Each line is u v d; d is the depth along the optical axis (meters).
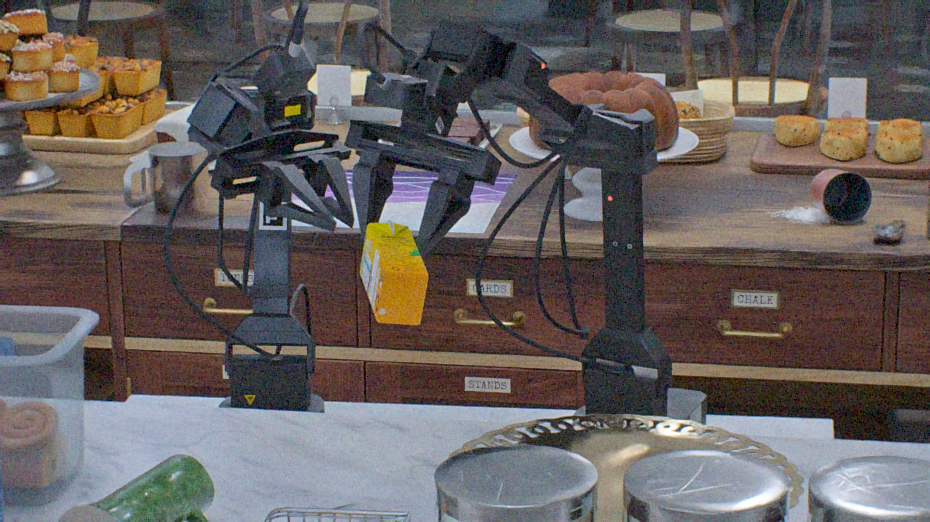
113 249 3.488
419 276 2.016
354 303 3.440
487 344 3.420
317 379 3.486
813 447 2.189
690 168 3.745
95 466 2.165
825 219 3.430
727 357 3.357
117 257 3.490
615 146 2.330
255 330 2.577
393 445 2.209
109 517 1.875
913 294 3.279
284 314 2.579
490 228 3.405
